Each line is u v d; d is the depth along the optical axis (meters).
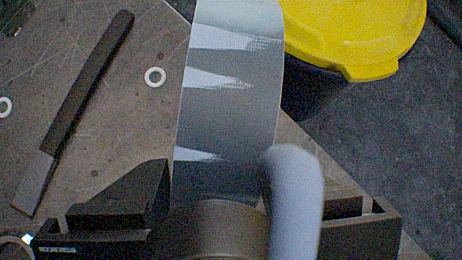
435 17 1.476
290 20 0.738
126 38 0.348
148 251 0.122
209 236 0.115
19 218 0.295
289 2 0.762
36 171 0.297
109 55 0.331
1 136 0.309
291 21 0.738
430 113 1.401
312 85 0.913
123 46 0.346
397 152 1.337
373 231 0.147
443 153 1.368
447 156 1.368
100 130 0.324
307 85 0.917
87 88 0.320
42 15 0.343
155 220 0.176
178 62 0.349
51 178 0.308
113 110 0.330
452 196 1.327
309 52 0.747
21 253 0.288
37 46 0.335
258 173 0.062
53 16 0.344
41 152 0.300
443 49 1.487
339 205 0.155
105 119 0.327
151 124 0.332
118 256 0.144
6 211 0.294
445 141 1.380
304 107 1.088
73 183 0.310
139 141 0.327
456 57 1.489
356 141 1.325
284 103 1.068
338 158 1.300
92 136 0.322
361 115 1.352
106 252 0.143
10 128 0.313
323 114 1.332
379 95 1.383
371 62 0.762
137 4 0.358
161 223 0.135
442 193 1.325
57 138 0.305
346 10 0.777
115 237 0.144
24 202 0.291
